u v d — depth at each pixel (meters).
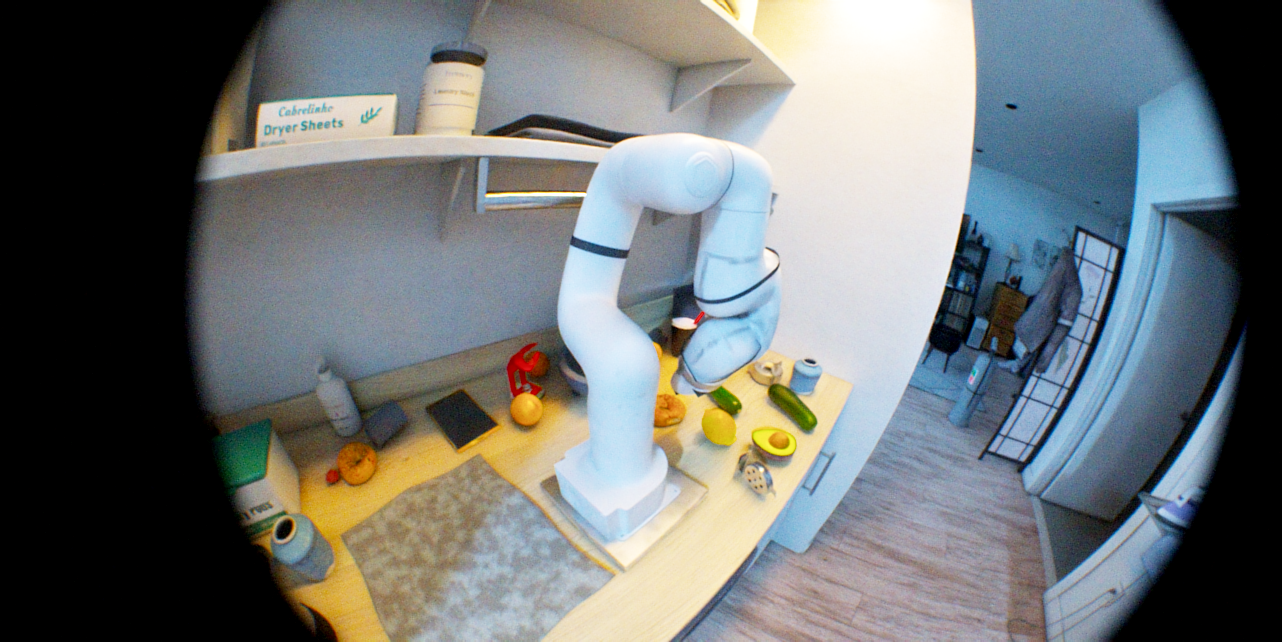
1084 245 0.987
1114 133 0.829
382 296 0.363
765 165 0.327
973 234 3.764
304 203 0.189
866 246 0.757
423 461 0.315
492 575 0.205
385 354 0.379
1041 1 0.468
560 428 0.508
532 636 0.151
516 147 0.292
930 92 0.570
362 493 0.194
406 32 0.232
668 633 0.204
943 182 0.609
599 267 0.371
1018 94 1.326
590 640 0.173
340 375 0.288
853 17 0.620
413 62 0.273
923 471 1.496
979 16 0.844
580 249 0.355
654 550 0.322
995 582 0.621
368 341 0.344
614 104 0.675
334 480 0.168
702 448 0.538
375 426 0.278
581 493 0.307
